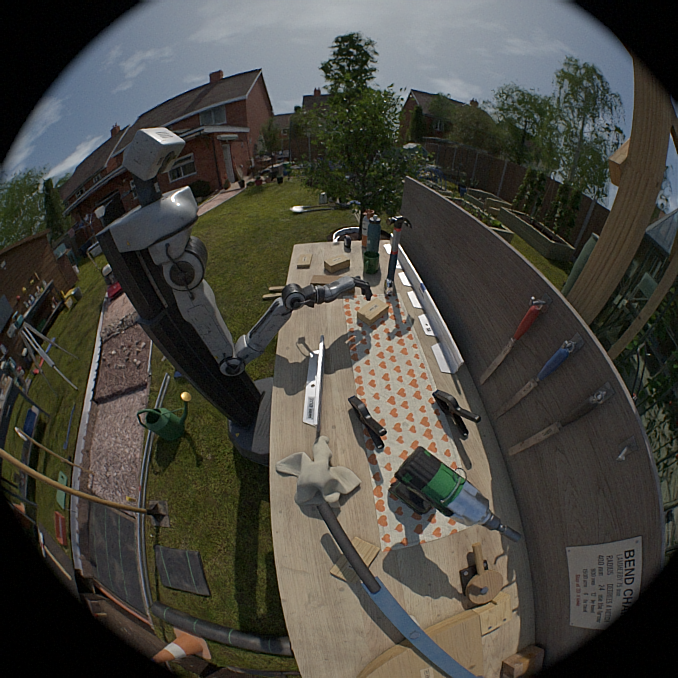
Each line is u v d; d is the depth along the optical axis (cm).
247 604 48.5
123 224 25.7
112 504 42.4
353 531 39.9
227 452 120.9
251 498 102.4
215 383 81.5
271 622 41.4
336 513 43.1
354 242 136.5
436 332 84.7
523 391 43.5
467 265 68.8
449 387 69.0
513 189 536.7
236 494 102.3
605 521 11.8
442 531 38.6
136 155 19.7
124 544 49.0
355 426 60.1
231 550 74.9
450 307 83.9
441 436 57.6
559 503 26.1
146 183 27.1
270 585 62.6
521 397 44.1
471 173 728.5
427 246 97.9
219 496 98.4
